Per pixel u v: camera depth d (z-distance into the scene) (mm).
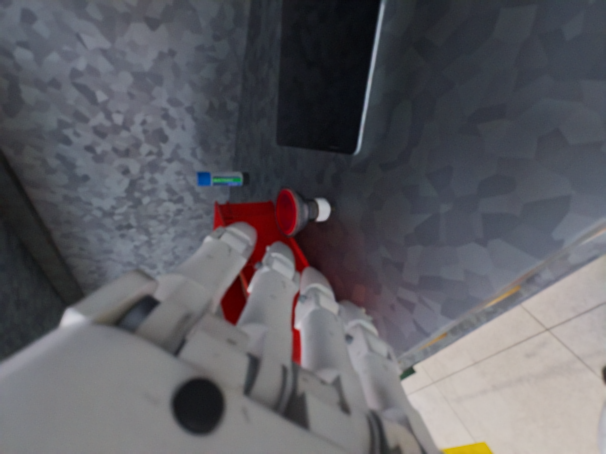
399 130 178
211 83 426
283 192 231
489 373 1011
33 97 350
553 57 108
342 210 243
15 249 442
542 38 110
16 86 336
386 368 72
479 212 140
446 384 1182
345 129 219
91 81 363
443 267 162
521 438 941
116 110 399
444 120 150
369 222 214
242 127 469
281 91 311
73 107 375
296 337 233
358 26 192
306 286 99
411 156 172
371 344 82
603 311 724
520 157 121
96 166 446
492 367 999
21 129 369
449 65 144
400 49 170
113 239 568
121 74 371
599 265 720
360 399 52
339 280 261
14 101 345
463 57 137
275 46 321
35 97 351
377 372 70
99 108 389
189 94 425
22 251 464
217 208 332
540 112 113
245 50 411
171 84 404
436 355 1209
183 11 350
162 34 358
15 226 443
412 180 174
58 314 575
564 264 392
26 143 383
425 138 162
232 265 69
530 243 122
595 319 740
